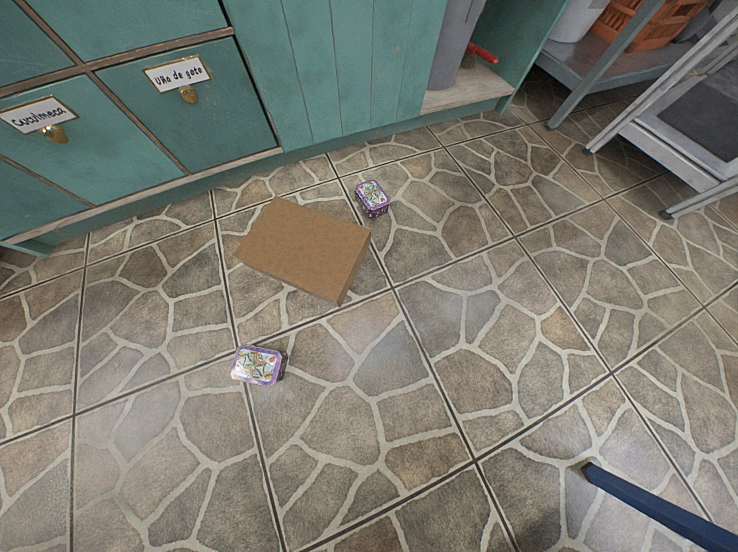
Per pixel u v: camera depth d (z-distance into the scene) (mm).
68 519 360
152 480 388
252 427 426
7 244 492
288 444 416
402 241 588
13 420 419
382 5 385
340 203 636
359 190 590
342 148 725
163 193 603
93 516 363
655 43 700
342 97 518
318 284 462
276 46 383
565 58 670
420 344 489
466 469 398
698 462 390
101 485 382
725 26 392
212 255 573
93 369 463
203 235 597
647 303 521
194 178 566
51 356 472
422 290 536
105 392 445
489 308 519
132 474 390
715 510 359
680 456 395
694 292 532
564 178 682
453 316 512
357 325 505
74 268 560
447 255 572
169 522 364
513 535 358
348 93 514
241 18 332
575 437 414
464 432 422
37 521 357
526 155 721
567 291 534
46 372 458
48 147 377
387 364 473
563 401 440
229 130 497
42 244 564
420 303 524
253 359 425
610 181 681
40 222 485
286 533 362
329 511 375
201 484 388
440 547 354
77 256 574
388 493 385
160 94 386
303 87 464
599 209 635
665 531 351
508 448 410
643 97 540
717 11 1102
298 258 484
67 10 263
